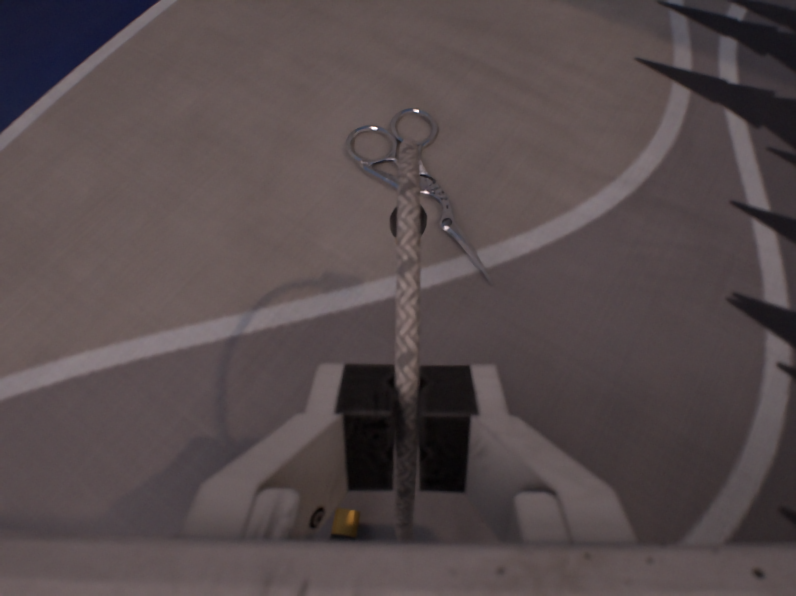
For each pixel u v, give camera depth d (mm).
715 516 183
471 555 52
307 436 79
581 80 294
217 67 303
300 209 251
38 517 185
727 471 190
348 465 90
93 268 237
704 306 223
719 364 210
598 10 326
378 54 307
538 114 281
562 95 288
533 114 281
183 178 262
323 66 302
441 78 296
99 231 247
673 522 182
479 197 253
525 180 258
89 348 217
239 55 308
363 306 225
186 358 215
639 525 182
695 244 239
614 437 197
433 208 251
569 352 214
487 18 322
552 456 75
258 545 53
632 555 52
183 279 233
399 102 287
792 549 52
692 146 268
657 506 185
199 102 289
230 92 293
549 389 206
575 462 74
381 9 328
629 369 210
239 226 247
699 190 254
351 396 89
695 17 322
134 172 265
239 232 245
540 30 316
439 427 86
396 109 284
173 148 272
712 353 213
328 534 182
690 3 329
